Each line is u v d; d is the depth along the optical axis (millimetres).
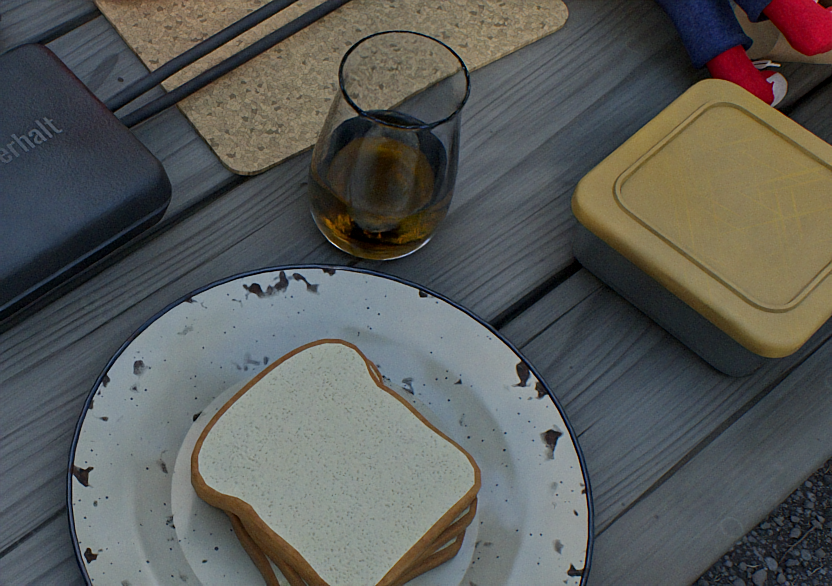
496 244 686
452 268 677
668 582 581
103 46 767
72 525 572
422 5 783
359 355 598
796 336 591
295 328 642
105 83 750
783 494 607
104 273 675
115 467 594
